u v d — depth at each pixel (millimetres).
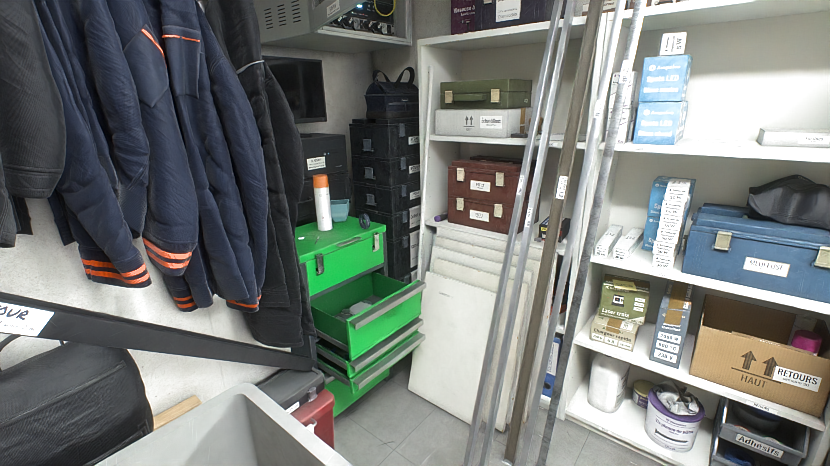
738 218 1234
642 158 1541
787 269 1124
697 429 1453
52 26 671
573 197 1752
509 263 1330
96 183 732
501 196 1667
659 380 1720
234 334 1233
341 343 1448
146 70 748
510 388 1627
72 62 708
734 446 1489
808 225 1133
